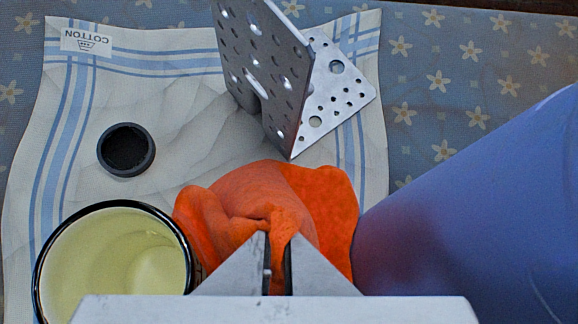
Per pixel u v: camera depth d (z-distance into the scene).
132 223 0.252
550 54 0.408
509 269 0.133
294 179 0.339
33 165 0.341
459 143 0.375
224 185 0.277
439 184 0.189
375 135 0.370
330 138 0.367
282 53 0.216
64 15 0.382
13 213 0.329
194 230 0.251
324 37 0.388
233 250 0.189
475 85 0.392
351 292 0.122
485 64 0.399
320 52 0.384
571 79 0.402
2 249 0.321
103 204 0.223
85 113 0.357
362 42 0.395
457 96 0.388
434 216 0.183
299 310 0.089
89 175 0.342
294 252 0.142
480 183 0.150
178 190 0.345
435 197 0.187
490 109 0.386
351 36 0.395
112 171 0.334
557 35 0.415
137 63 0.372
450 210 0.169
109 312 0.087
